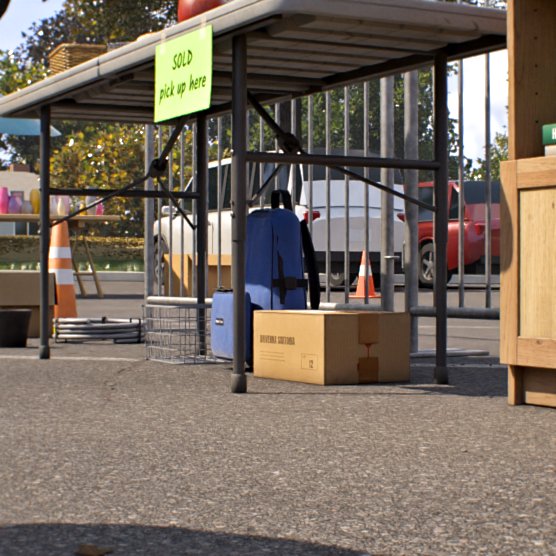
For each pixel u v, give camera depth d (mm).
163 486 1484
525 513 1307
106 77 3219
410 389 2774
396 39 2738
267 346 3074
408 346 2982
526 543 1158
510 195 2392
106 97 3607
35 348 4329
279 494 1432
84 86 3385
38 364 3540
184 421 2157
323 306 4304
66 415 2240
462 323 6702
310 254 3336
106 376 3125
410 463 1670
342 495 1425
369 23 2574
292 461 1690
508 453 1758
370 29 2613
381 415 2253
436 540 1176
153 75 3242
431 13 2541
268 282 3275
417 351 3875
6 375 3138
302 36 2693
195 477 1552
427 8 2537
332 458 1718
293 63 3038
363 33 2700
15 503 1361
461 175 3667
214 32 2634
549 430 2019
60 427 2060
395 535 1201
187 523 1260
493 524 1251
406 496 1417
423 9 2534
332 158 2777
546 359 2305
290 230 3278
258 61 3010
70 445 1840
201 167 3984
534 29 2436
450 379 3041
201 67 2675
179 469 1617
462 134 3667
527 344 2351
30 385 2854
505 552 1121
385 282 3970
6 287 5049
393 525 1250
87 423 2119
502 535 1196
